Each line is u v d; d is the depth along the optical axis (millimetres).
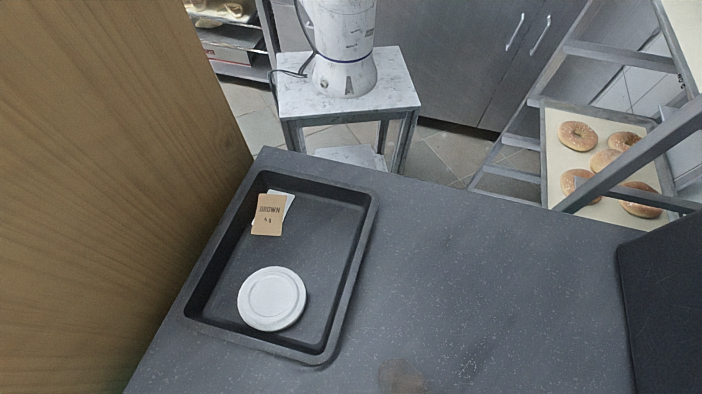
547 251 474
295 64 985
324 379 380
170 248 438
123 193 336
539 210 511
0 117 217
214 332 361
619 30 1095
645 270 400
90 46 264
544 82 880
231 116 499
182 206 439
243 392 370
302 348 382
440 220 495
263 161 541
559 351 404
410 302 430
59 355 311
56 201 270
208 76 420
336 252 458
